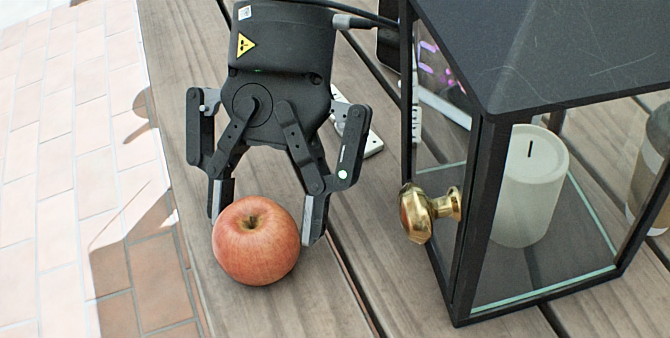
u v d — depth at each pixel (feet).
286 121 1.216
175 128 1.736
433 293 1.249
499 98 0.674
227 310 1.268
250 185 1.536
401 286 1.272
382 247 1.354
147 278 4.223
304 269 1.330
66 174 5.147
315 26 1.167
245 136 1.279
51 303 4.099
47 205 4.881
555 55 0.679
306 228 1.259
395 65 1.775
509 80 0.675
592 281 1.170
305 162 1.230
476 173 0.829
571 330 1.131
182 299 4.065
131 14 7.264
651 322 1.105
